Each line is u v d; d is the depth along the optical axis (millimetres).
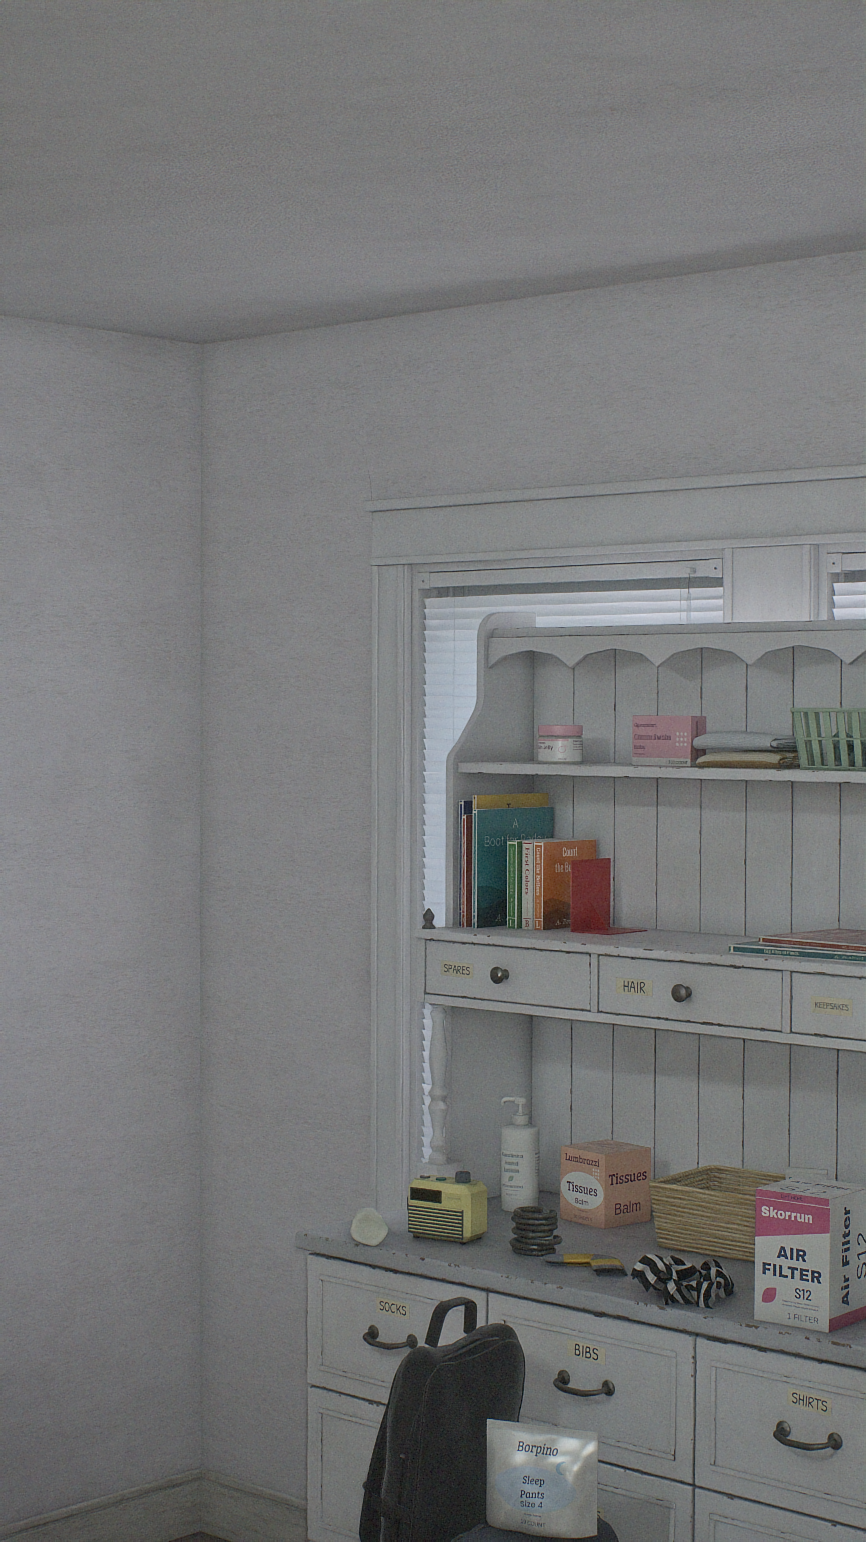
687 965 3948
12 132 3351
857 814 4071
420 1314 4010
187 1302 5337
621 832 4405
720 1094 4268
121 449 5152
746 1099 4231
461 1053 4411
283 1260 5187
